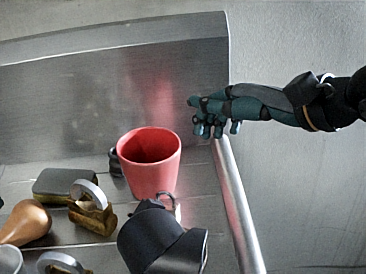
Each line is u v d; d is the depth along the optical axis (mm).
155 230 484
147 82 681
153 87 687
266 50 676
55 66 661
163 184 633
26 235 610
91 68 663
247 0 613
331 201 939
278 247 1068
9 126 749
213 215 630
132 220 509
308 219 987
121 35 633
